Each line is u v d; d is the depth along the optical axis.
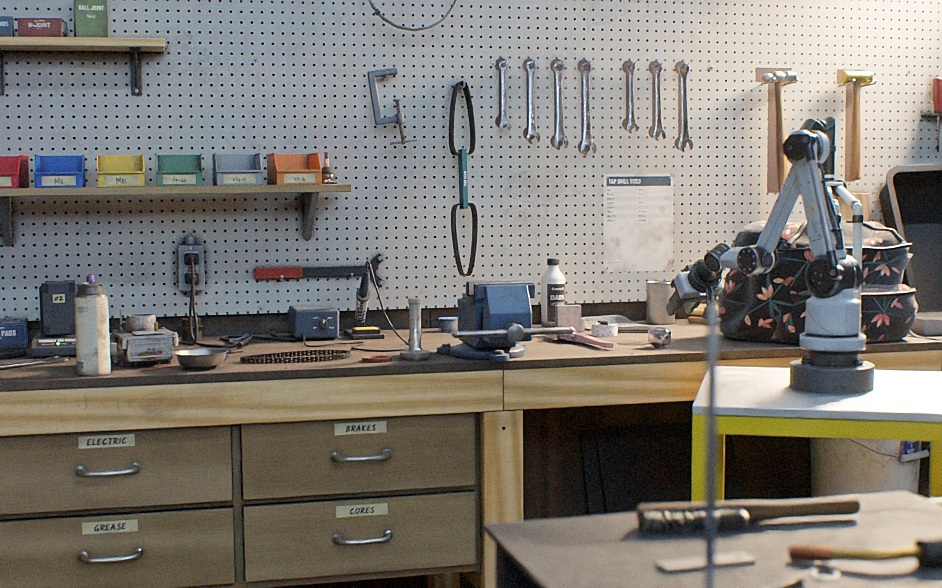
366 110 3.248
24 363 2.698
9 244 3.065
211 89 3.152
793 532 1.547
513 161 3.351
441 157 3.305
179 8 3.116
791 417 2.218
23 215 3.074
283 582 2.712
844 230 3.017
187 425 2.597
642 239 3.455
